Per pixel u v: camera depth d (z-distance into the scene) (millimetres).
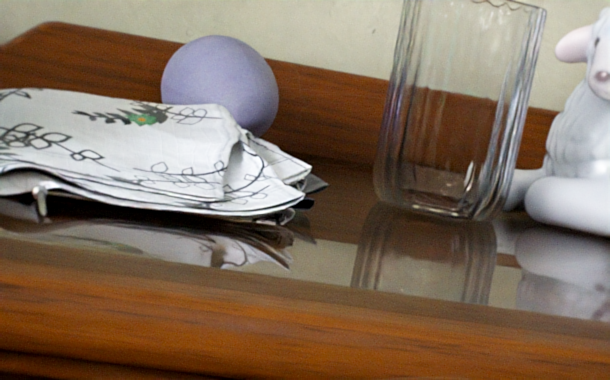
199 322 424
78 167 547
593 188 747
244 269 491
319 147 922
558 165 776
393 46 972
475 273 582
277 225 612
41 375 428
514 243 704
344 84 921
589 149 758
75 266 440
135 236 516
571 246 737
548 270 631
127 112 613
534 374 453
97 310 416
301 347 432
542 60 1000
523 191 777
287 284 478
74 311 414
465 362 447
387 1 966
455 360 446
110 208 571
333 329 436
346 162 928
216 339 425
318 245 578
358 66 967
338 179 853
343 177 870
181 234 540
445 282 544
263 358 430
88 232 505
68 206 556
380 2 965
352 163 929
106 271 442
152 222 556
